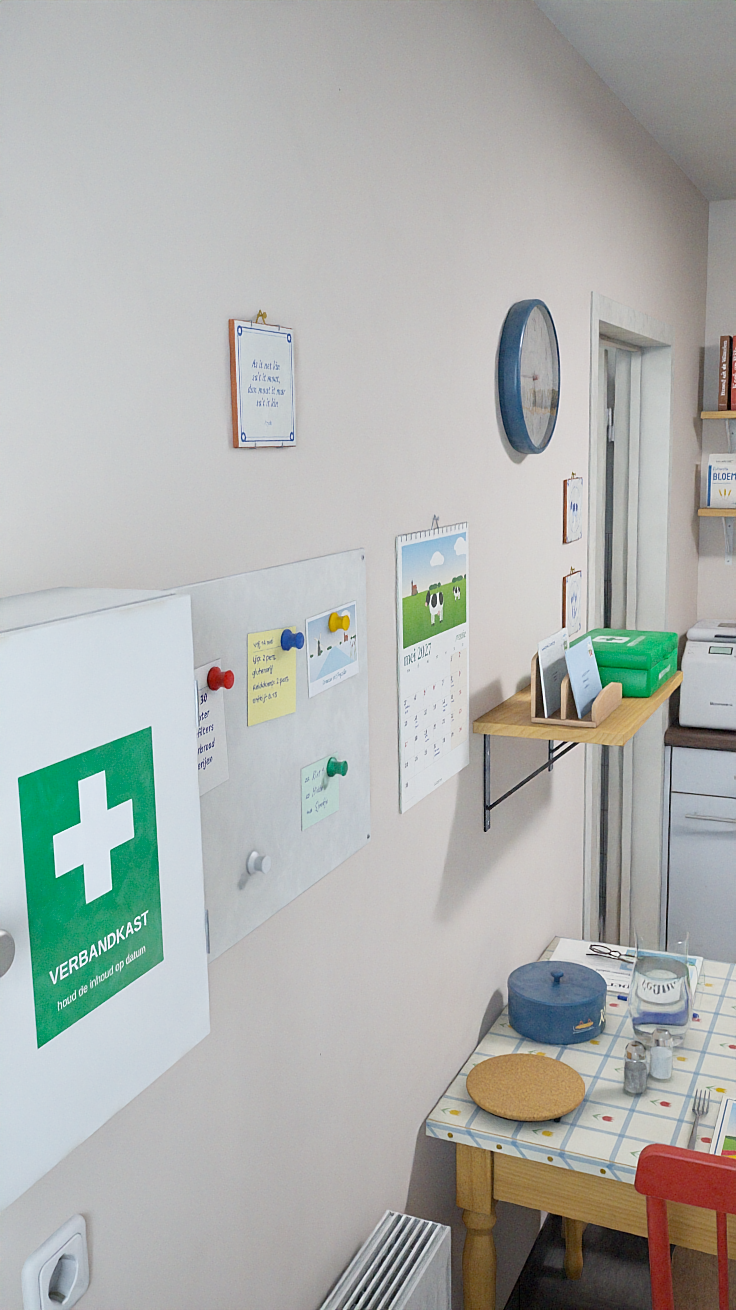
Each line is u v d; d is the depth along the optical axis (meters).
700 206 3.724
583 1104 1.878
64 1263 1.054
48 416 0.965
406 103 1.590
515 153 2.023
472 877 2.026
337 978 1.542
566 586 2.455
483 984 2.115
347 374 1.470
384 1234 1.616
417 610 1.715
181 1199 1.220
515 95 2.006
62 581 0.993
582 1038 2.067
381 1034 1.690
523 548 2.192
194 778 0.958
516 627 2.179
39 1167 0.806
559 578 2.434
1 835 0.753
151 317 1.088
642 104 2.724
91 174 0.998
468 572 1.908
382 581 1.605
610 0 2.072
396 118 1.563
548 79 2.173
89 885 0.839
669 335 3.343
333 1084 1.549
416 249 1.649
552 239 2.253
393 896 1.703
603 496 3.489
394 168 1.566
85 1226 1.060
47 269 0.954
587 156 2.452
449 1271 1.641
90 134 0.994
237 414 1.220
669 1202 1.753
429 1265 1.558
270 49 1.256
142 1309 1.165
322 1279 1.551
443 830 1.880
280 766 1.349
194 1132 1.236
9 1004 0.769
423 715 1.760
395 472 1.625
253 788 1.294
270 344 1.274
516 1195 1.859
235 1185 1.323
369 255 1.510
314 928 1.471
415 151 1.627
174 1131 1.200
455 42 1.741
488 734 2.047
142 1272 1.161
